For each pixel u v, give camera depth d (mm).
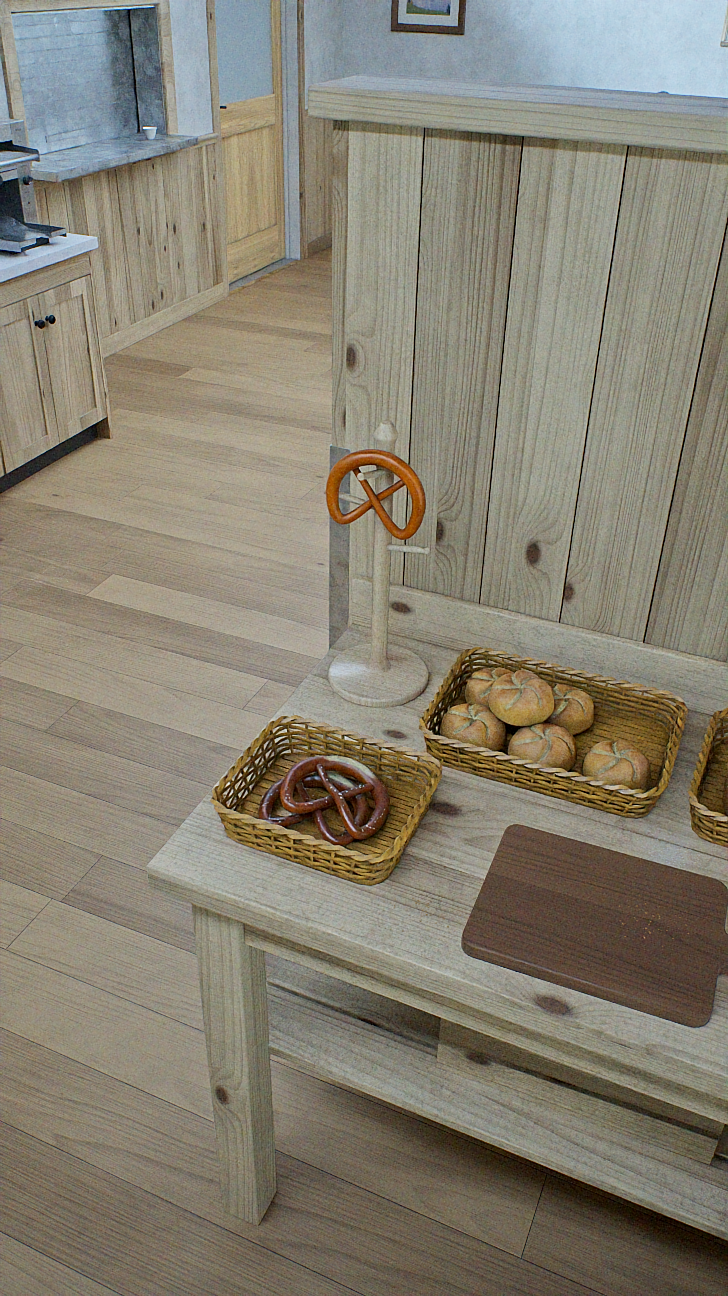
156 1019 2119
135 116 5469
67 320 4121
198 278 6062
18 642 3237
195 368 5331
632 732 1561
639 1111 1452
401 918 1264
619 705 1598
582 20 6377
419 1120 1949
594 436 1485
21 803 2638
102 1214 1792
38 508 3995
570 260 1377
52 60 4825
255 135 6510
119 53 5237
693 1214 1394
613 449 1484
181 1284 1701
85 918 2333
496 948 1204
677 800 1450
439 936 1243
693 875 1306
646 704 1583
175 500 4076
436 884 1311
